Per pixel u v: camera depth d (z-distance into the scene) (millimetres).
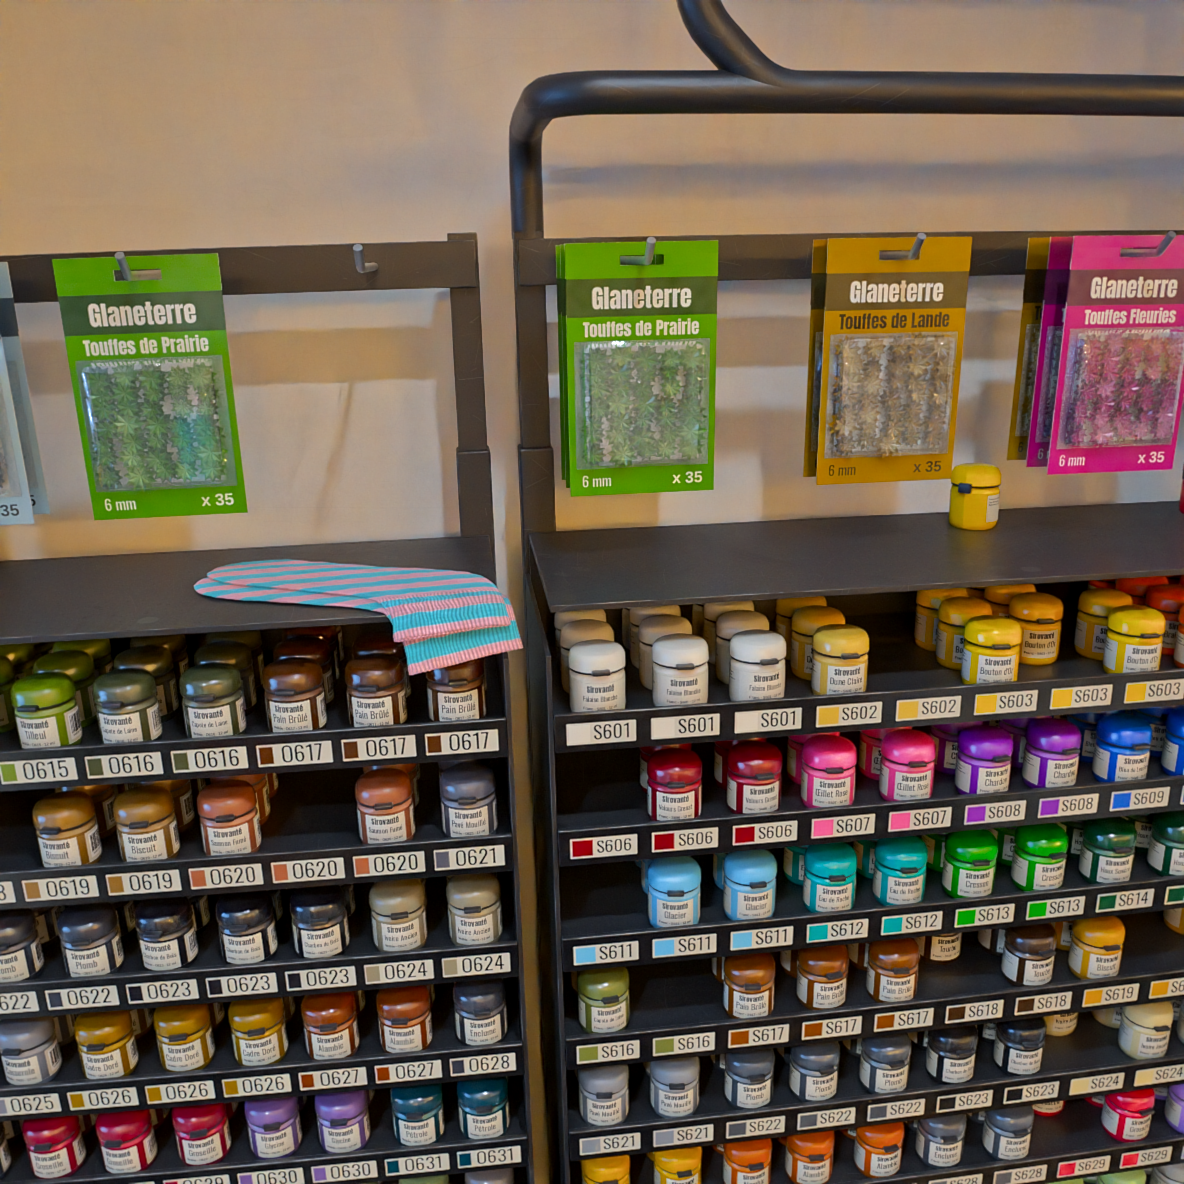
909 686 699
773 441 864
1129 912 736
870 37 787
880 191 819
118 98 739
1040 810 703
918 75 582
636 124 785
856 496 886
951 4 787
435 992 774
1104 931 751
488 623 612
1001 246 770
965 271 673
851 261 662
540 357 760
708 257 651
